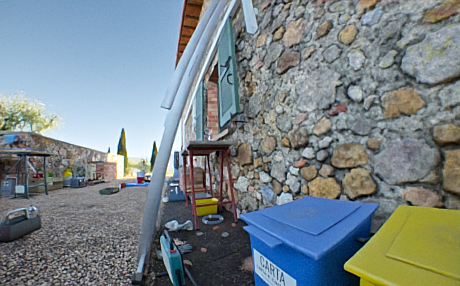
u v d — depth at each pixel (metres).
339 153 0.531
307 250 0.203
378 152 0.393
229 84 1.274
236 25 1.471
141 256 0.576
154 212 0.662
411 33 0.250
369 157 0.420
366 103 0.417
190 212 1.612
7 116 3.143
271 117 0.973
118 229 0.998
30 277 0.303
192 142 1.191
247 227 0.345
